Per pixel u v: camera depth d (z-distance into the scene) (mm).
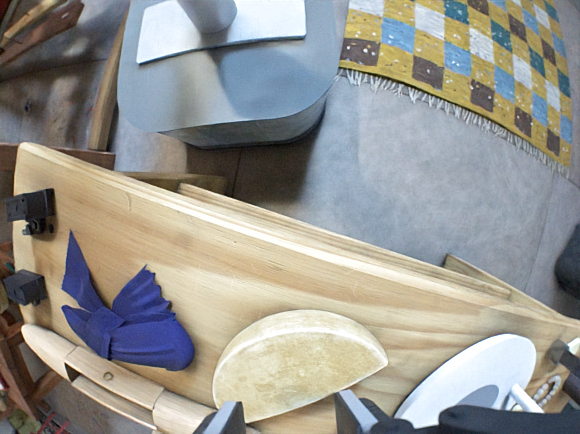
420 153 670
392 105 652
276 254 156
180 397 176
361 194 699
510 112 614
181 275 162
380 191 695
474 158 660
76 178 155
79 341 183
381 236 715
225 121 395
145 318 159
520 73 580
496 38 565
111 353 141
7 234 806
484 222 690
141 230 158
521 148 640
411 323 160
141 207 156
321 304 160
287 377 138
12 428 934
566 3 442
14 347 377
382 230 712
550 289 717
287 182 703
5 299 606
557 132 601
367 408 69
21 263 174
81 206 158
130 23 364
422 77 623
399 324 161
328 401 175
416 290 156
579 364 112
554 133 604
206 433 53
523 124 615
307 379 138
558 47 520
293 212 716
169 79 386
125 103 395
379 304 159
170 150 702
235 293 162
